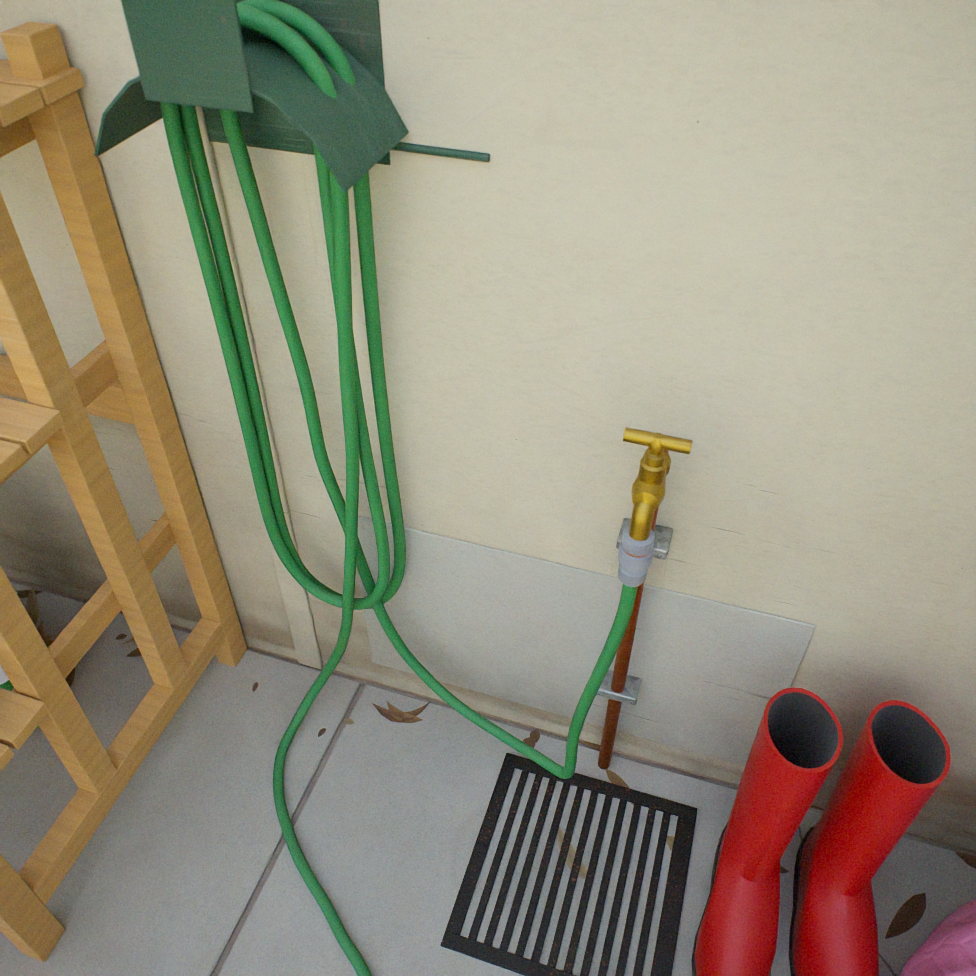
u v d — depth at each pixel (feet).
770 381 2.795
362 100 2.446
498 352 3.061
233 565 4.475
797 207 2.411
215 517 4.248
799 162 2.332
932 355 2.567
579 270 2.751
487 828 4.148
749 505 3.154
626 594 2.992
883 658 3.446
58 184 2.980
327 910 3.831
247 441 3.436
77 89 2.825
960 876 3.995
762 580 3.376
